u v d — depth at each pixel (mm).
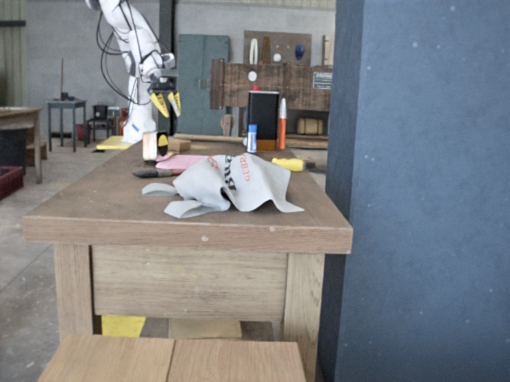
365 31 1433
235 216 860
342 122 1689
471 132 1505
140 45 1688
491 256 1596
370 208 1547
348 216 1564
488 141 1513
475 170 1532
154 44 1718
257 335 1747
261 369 704
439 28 1436
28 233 807
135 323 2234
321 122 8492
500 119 1499
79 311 881
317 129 8466
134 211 861
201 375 682
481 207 1558
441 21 1432
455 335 1653
